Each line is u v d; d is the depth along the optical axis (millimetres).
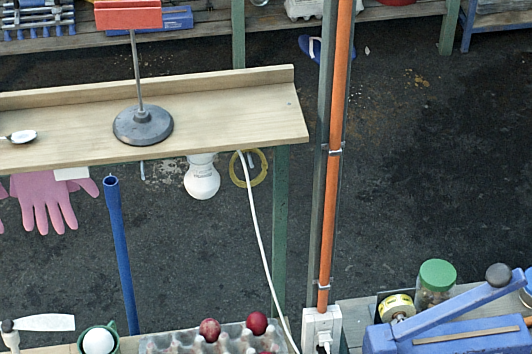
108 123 1458
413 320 1789
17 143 1412
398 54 3810
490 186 3274
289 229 3126
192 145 1423
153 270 2997
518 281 1725
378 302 1893
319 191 1597
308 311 1816
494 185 3277
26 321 1639
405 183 3282
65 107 1484
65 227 3126
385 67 3749
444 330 1859
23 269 2996
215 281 2966
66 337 2809
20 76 3697
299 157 3374
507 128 3491
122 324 2845
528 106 3582
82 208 3189
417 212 3184
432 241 3090
